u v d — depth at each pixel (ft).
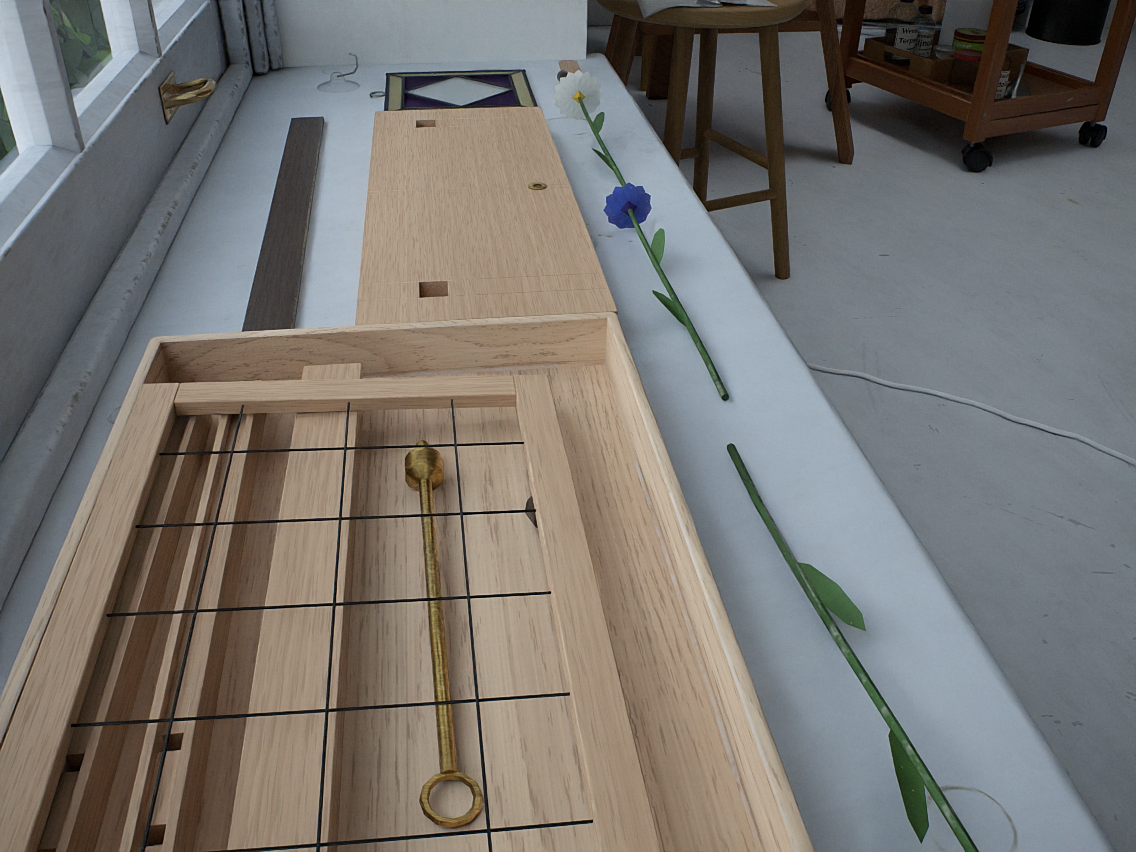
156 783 0.971
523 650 1.243
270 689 1.108
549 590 1.261
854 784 1.104
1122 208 6.587
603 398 1.730
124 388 1.760
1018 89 7.160
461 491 1.507
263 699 1.096
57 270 1.763
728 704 1.117
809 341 4.970
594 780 1.003
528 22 3.603
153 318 1.977
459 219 2.218
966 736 1.161
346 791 1.067
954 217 6.370
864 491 1.550
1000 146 7.599
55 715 1.020
